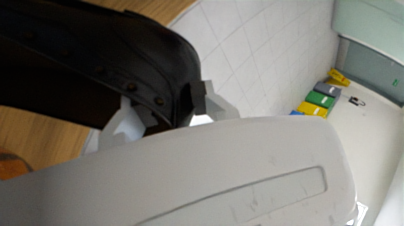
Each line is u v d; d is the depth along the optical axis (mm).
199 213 52
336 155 93
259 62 1136
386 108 3282
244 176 62
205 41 578
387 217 2713
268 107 1830
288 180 76
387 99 3125
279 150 73
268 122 72
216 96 66
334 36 1952
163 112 51
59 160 68
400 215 2302
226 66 864
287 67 1579
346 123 3192
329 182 86
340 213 87
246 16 653
